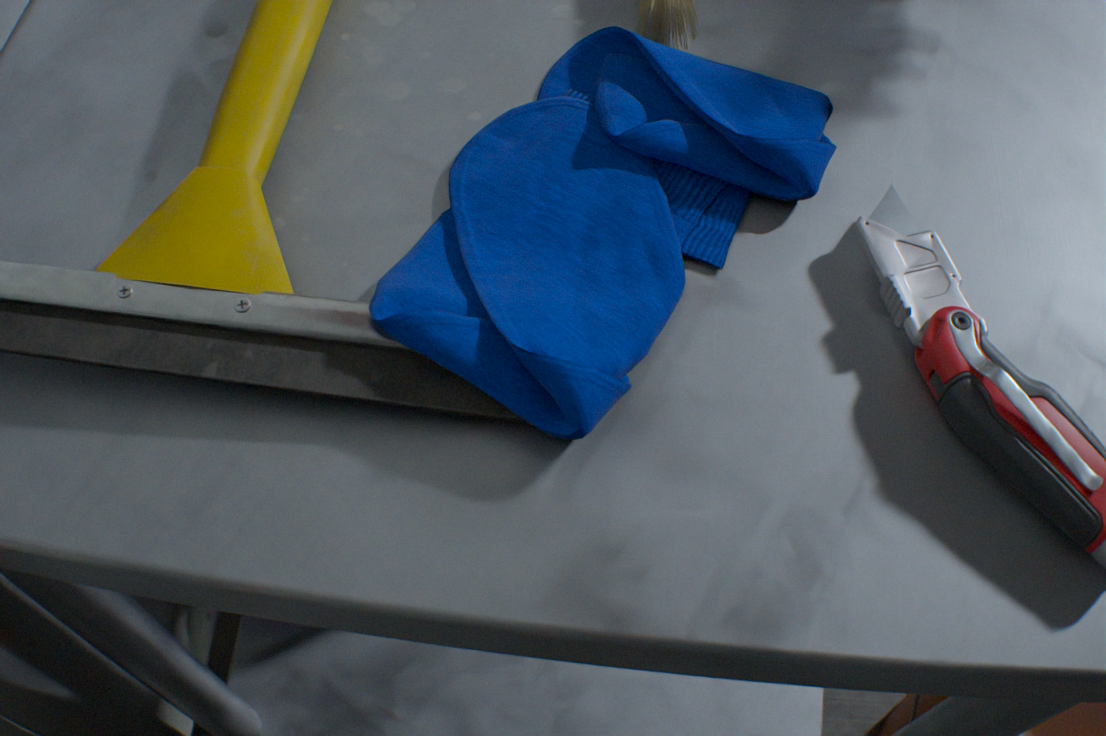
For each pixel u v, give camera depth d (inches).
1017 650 13.00
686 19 17.53
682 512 14.00
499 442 14.49
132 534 13.83
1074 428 13.63
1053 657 12.93
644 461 14.35
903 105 17.44
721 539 13.81
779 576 13.56
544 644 13.64
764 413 14.68
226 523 13.92
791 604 13.38
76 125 17.33
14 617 22.66
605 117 16.44
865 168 16.75
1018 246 16.05
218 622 37.18
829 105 16.70
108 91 17.69
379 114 17.28
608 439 14.50
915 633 13.16
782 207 16.36
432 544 13.80
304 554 13.72
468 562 13.68
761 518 13.95
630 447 14.44
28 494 14.08
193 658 27.67
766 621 13.28
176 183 16.65
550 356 14.04
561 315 14.69
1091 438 13.57
